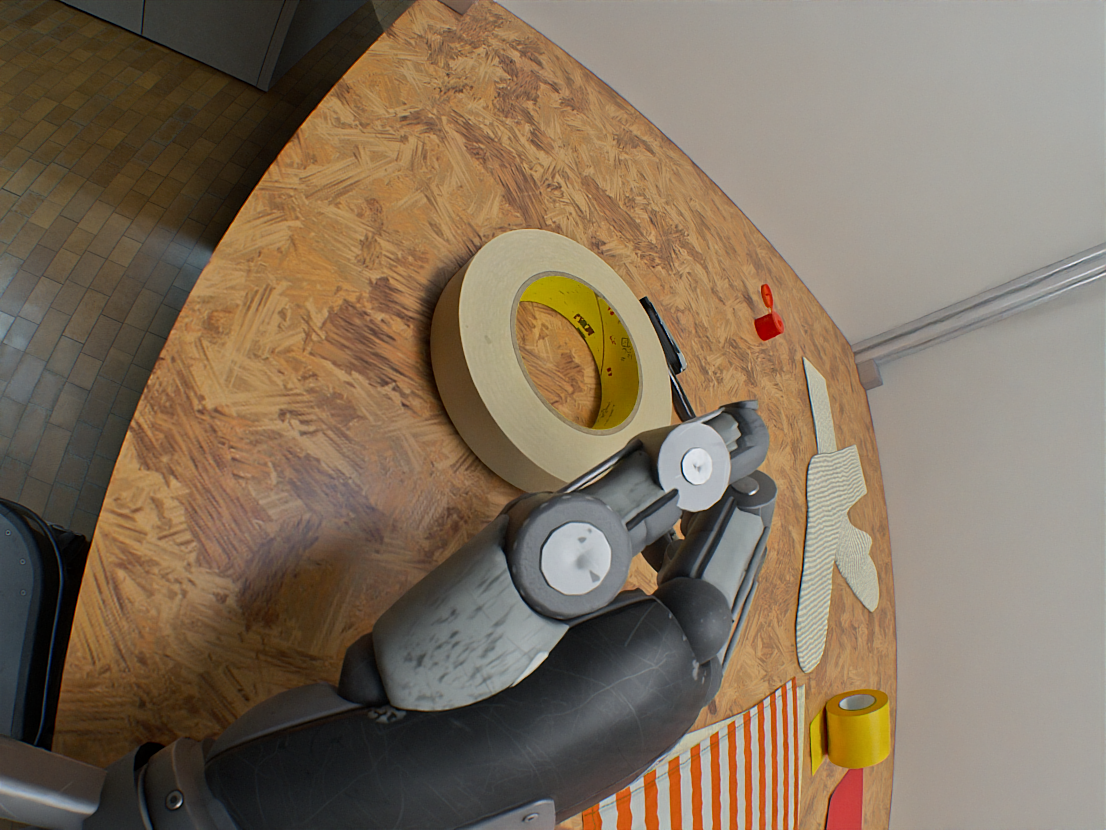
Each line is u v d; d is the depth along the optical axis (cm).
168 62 82.5
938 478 59.4
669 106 43.3
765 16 32.0
